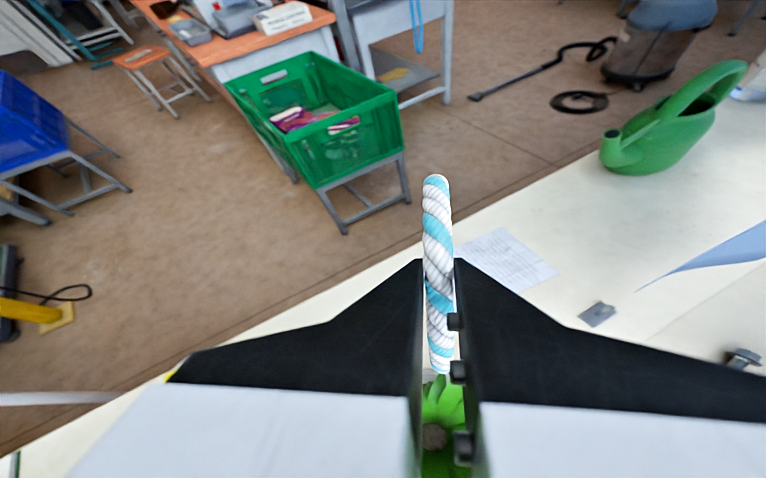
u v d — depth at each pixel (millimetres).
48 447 431
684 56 2014
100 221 1898
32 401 674
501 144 1773
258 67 1375
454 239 536
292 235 1592
